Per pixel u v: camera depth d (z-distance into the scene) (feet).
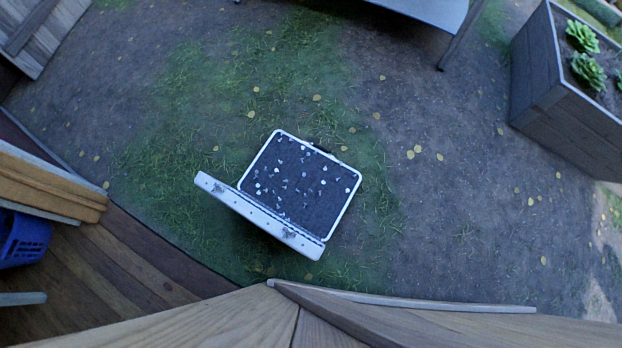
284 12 4.764
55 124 3.970
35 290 2.938
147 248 3.258
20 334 2.674
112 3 5.227
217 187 2.226
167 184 3.564
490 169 3.663
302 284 2.256
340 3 4.867
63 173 2.597
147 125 3.897
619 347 0.642
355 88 4.098
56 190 2.453
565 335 0.945
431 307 2.023
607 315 2.810
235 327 0.747
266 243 3.325
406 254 3.274
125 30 4.768
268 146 3.572
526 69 3.756
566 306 2.924
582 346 0.718
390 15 4.786
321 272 3.215
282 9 4.803
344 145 3.779
